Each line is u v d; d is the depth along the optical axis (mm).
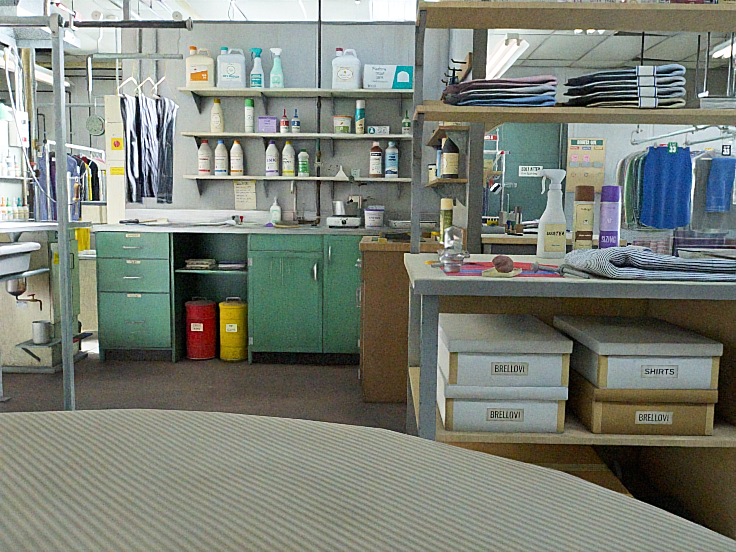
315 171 4874
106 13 6382
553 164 8783
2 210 4210
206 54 4801
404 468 191
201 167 4754
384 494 173
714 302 1856
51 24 2268
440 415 1796
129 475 183
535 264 1708
